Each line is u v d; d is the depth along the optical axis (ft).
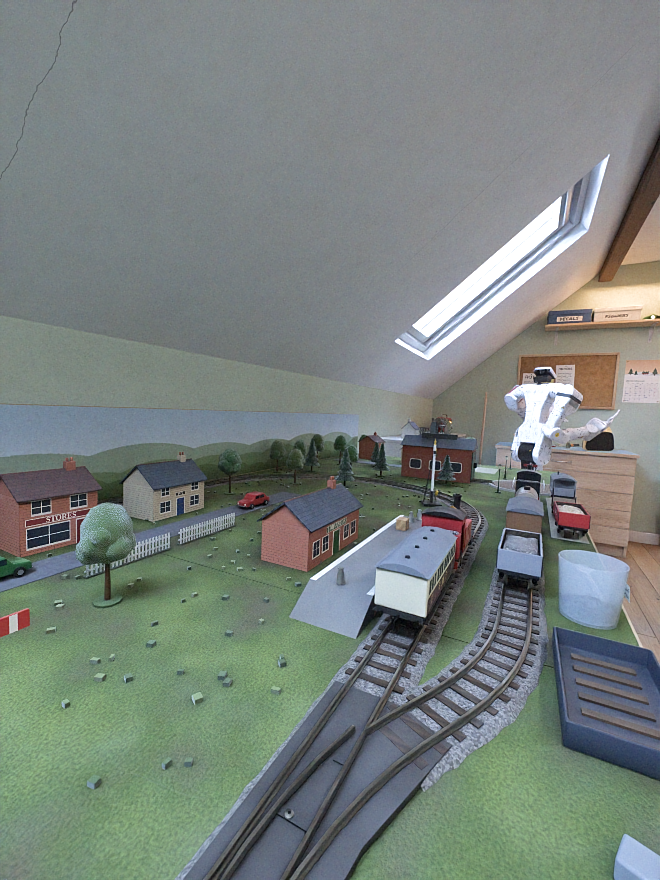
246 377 4.974
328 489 2.501
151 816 0.806
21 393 2.820
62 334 3.031
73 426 3.076
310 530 2.015
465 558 2.294
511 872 0.735
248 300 3.957
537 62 3.399
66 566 1.984
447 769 0.940
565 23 3.211
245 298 3.906
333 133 2.898
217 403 4.558
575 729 1.007
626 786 0.919
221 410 4.510
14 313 2.720
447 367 11.060
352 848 0.746
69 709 1.075
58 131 2.022
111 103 2.044
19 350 2.789
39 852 0.734
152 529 2.623
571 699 1.184
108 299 3.042
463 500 3.967
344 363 6.709
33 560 2.050
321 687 1.203
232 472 3.740
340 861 0.724
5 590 1.715
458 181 4.197
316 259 3.999
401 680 1.225
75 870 0.708
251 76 2.292
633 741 0.959
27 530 2.094
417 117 3.193
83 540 1.542
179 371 4.042
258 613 1.619
